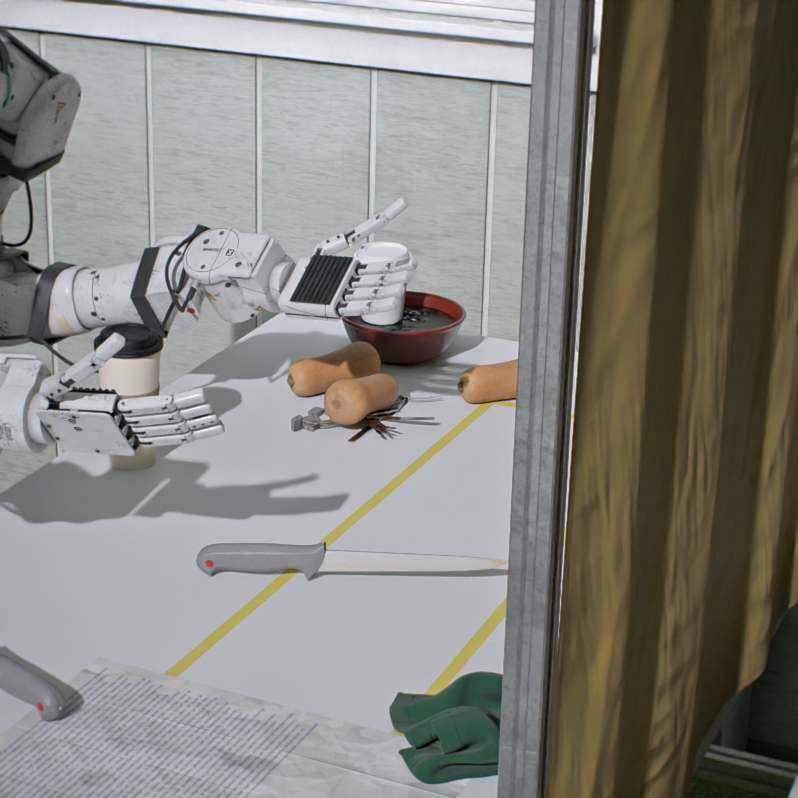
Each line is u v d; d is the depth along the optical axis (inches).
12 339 100.04
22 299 99.93
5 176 99.41
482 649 80.94
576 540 54.08
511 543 53.96
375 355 106.76
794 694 130.30
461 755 71.75
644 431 56.67
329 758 73.05
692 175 58.35
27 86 95.15
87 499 93.37
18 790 70.63
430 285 130.23
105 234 138.20
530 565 54.26
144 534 90.06
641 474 57.16
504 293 128.46
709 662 73.25
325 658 79.95
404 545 89.64
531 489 53.47
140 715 75.53
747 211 64.13
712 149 59.53
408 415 103.87
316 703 76.69
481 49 122.95
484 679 75.36
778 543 78.67
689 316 60.48
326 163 130.09
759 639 78.64
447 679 78.61
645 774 65.10
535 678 55.06
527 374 52.09
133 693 77.02
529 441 52.77
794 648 129.20
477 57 123.22
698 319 61.25
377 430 101.40
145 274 98.64
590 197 49.94
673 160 56.06
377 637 81.66
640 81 51.61
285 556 85.47
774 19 63.51
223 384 107.32
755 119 63.02
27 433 79.11
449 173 127.10
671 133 54.95
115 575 86.25
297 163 130.87
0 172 97.62
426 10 124.23
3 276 102.47
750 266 66.83
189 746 73.58
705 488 64.85
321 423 101.10
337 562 85.83
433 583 86.25
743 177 62.49
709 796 127.44
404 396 105.06
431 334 108.71
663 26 51.99
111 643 80.68
